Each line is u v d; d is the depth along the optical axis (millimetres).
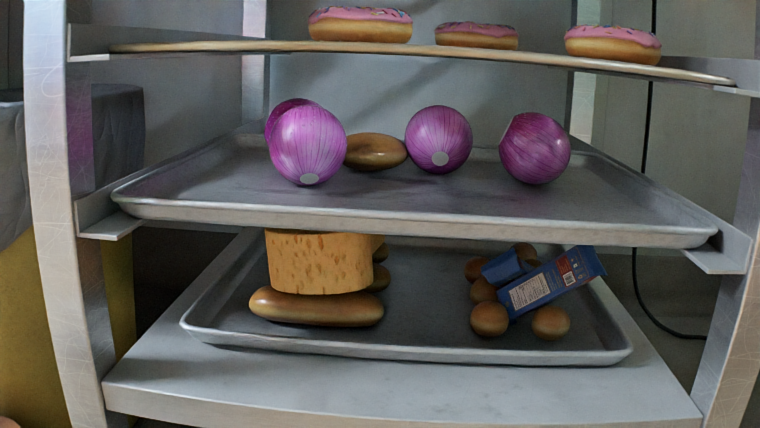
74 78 372
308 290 529
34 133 370
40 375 528
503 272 540
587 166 725
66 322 407
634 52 434
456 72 995
